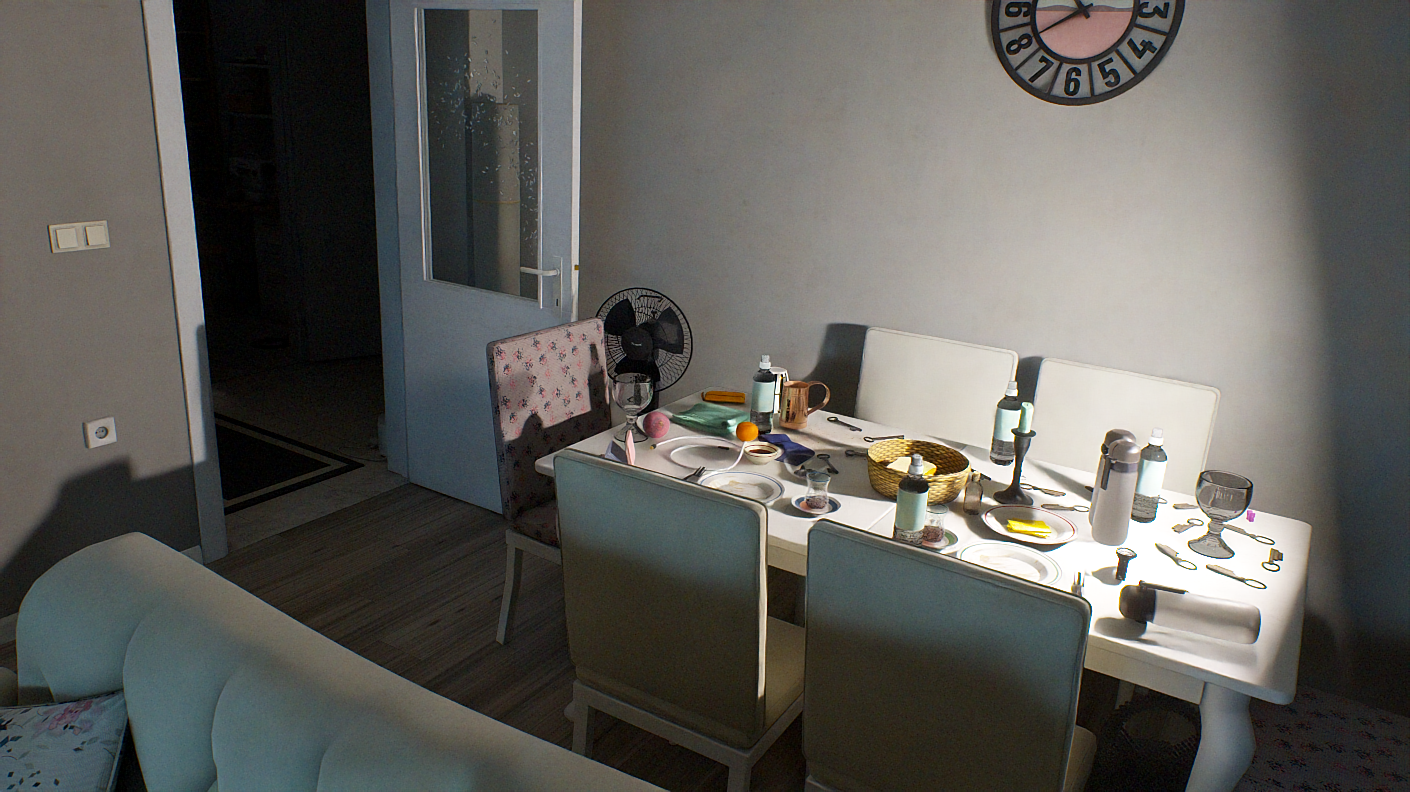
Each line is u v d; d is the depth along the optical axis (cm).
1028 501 241.5
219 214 713.9
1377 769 197.2
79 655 153.5
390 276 408.9
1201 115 267.7
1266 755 200.8
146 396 320.6
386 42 378.6
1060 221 293.2
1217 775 181.0
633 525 196.6
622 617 207.5
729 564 187.1
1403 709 273.9
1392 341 256.2
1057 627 154.0
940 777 177.0
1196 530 232.0
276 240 654.9
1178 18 262.8
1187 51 266.1
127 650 148.1
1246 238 268.6
